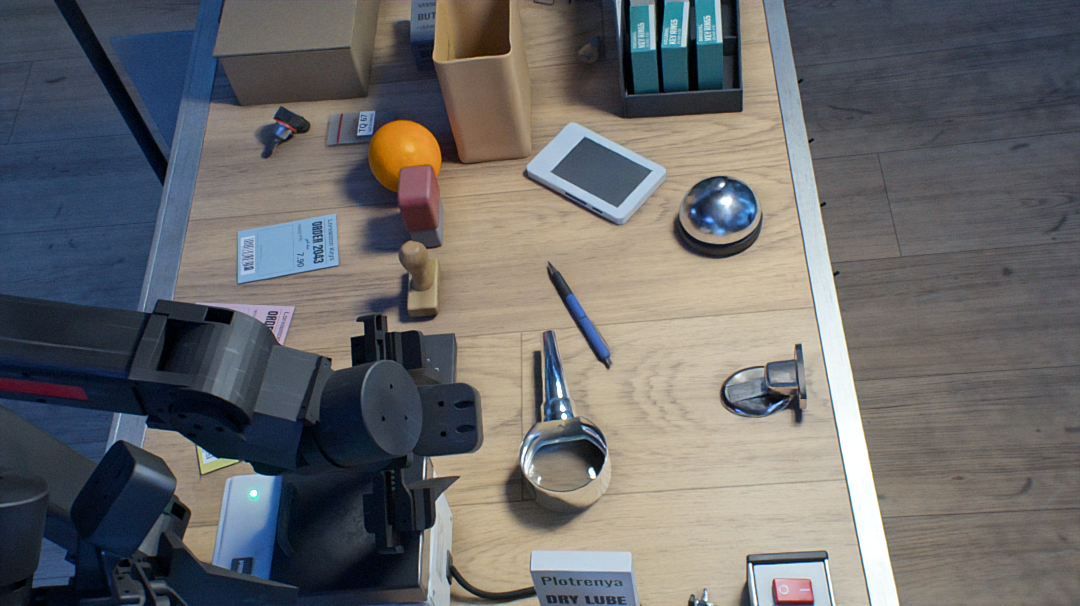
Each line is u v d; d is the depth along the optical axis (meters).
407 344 0.933
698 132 1.358
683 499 1.108
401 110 1.437
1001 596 1.860
